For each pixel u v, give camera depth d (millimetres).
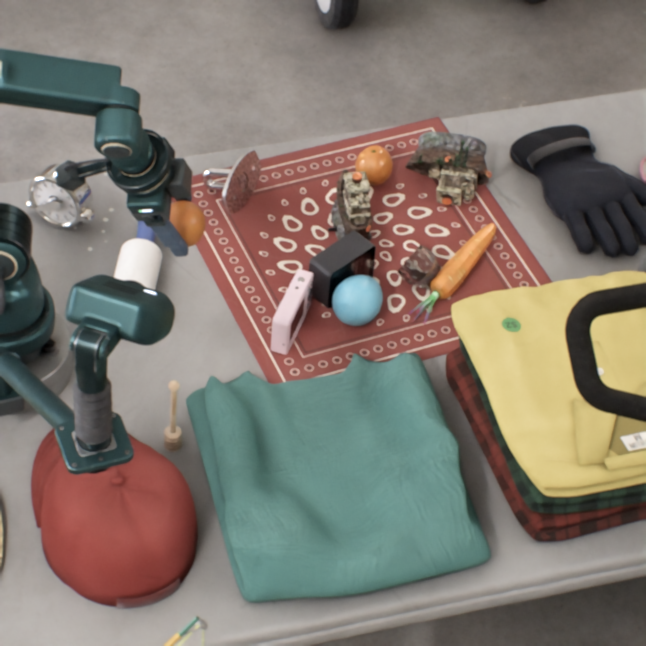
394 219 2495
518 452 2097
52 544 2060
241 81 3817
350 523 2123
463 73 3875
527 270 2445
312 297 2390
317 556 2046
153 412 2248
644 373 2179
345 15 3844
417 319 2375
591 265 2458
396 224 2489
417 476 2131
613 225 2482
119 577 2030
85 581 2044
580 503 2119
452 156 2522
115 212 2473
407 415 2212
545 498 2104
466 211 2513
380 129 2615
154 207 2050
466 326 2218
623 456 2084
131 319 1704
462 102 3813
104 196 2493
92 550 2022
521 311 2234
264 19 3956
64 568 2057
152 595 2051
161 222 2084
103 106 1972
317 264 2343
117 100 1967
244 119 3740
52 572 2085
